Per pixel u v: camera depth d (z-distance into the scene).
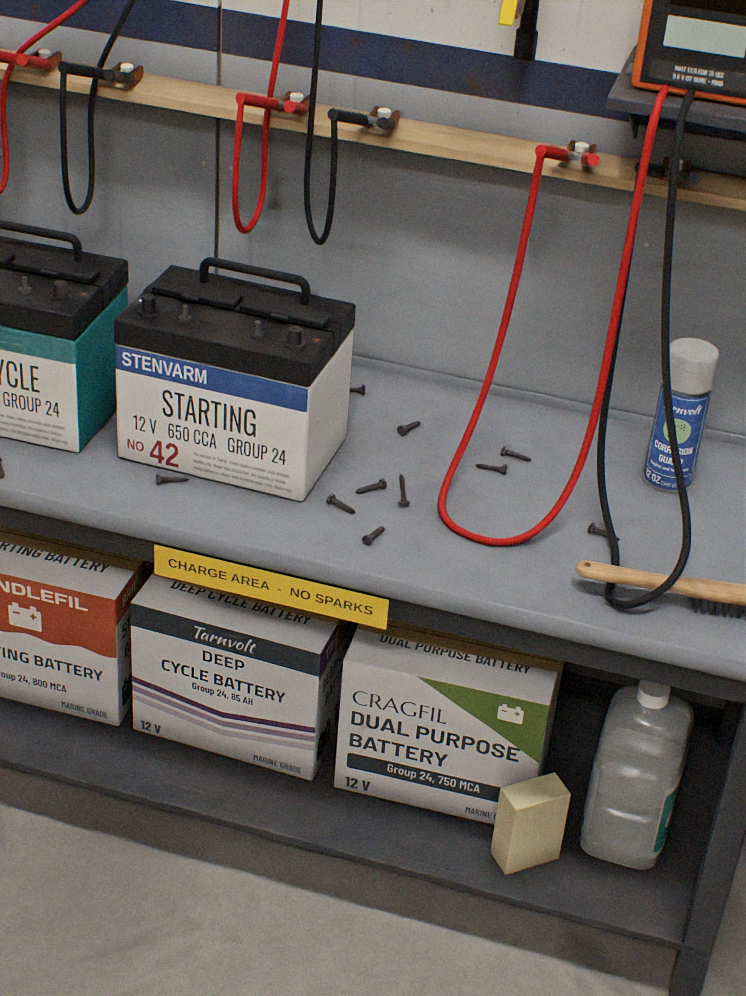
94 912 2.218
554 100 2.022
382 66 2.064
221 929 2.208
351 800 2.258
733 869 1.989
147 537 1.938
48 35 2.179
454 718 2.149
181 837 2.345
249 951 2.180
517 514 2.022
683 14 1.750
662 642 1.801
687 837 2.243
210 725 2.292
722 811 1.944
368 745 2.216
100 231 2.322
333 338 1.964
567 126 2.035
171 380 1.970
